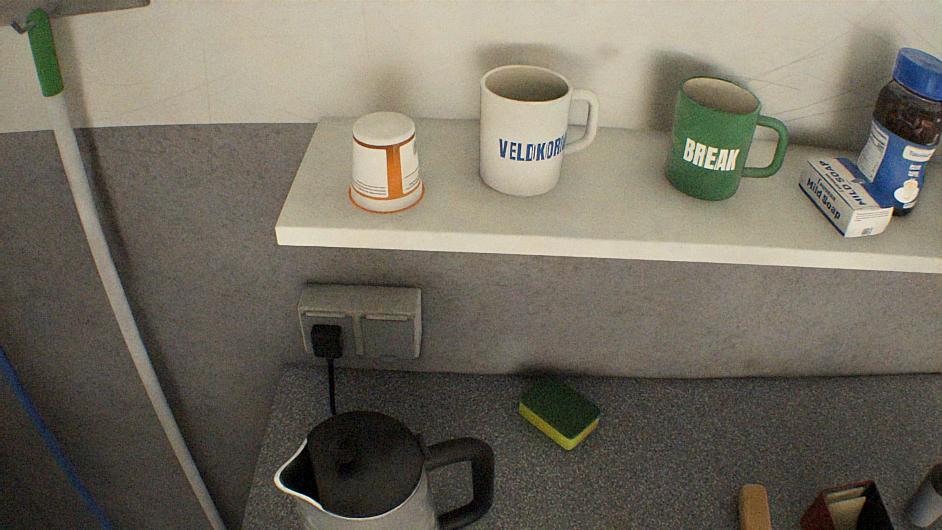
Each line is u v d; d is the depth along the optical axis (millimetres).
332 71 697
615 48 671
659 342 937
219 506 1287
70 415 1124
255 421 1086
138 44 672
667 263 847
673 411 932
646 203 617
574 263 852
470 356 964
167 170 779
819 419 913
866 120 699
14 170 778
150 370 922
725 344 938
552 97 617
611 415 927
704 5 633
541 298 891
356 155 576
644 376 983
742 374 979
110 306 932
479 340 943
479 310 907
